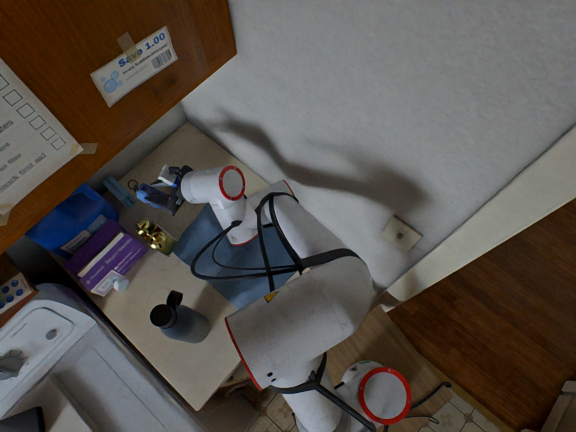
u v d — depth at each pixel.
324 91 0.613
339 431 0.741
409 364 1.021
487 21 0.349
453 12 0.365
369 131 0.610
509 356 1.819
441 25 0.385
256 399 1.756
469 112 0.443
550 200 0.437
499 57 0.367
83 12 0.416
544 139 0.399
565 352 1.822
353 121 0.620
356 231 0.968
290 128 0.794
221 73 0.824
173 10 0.511
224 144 1.186
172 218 1.127
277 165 1.006
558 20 0.307
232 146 1.146
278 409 1.739
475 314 1.899
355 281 0.539
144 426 0.912
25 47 0.391
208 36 0.623
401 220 0.753
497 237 0.559
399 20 0.415
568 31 0.308
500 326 1.874
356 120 0.612
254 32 0.623
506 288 1.948
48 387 0.933
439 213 0.645
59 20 0.401
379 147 0.624
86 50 0.448
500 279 1.967
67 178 0.549
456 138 0.489
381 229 0.855
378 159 0.652
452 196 0.585
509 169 0.465
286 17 0.541
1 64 0.381
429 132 0.516
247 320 0.513
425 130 0.518
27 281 0.829
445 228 0.667
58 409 0.913
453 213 0.617
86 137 0.530
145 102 0.578
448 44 0.396
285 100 0.721
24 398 0.937
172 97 0.627
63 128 0.489
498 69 0.377
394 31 0.431
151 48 0.522
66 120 0.487
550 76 0.346
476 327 1.874
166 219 1.126
